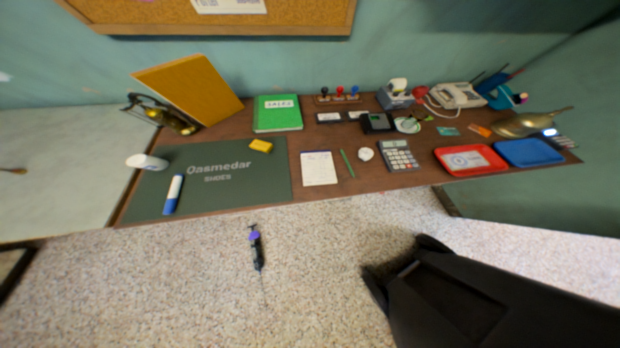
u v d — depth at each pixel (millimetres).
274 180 363
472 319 445
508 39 456
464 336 390
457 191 958
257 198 337
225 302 753
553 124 472
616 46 417
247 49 379
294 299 772
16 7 258
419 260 781
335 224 983
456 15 369
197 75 336
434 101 587
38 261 801
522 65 579
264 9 298
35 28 287
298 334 706
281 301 765
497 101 559
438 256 708
